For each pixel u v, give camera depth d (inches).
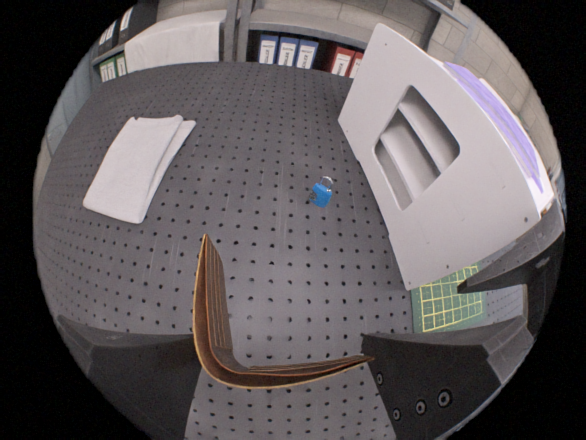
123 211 10.86
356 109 15.46
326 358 10.08
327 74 22.77
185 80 18.46
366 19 30.03
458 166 8.11
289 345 10.14
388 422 8.20
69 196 10.55
